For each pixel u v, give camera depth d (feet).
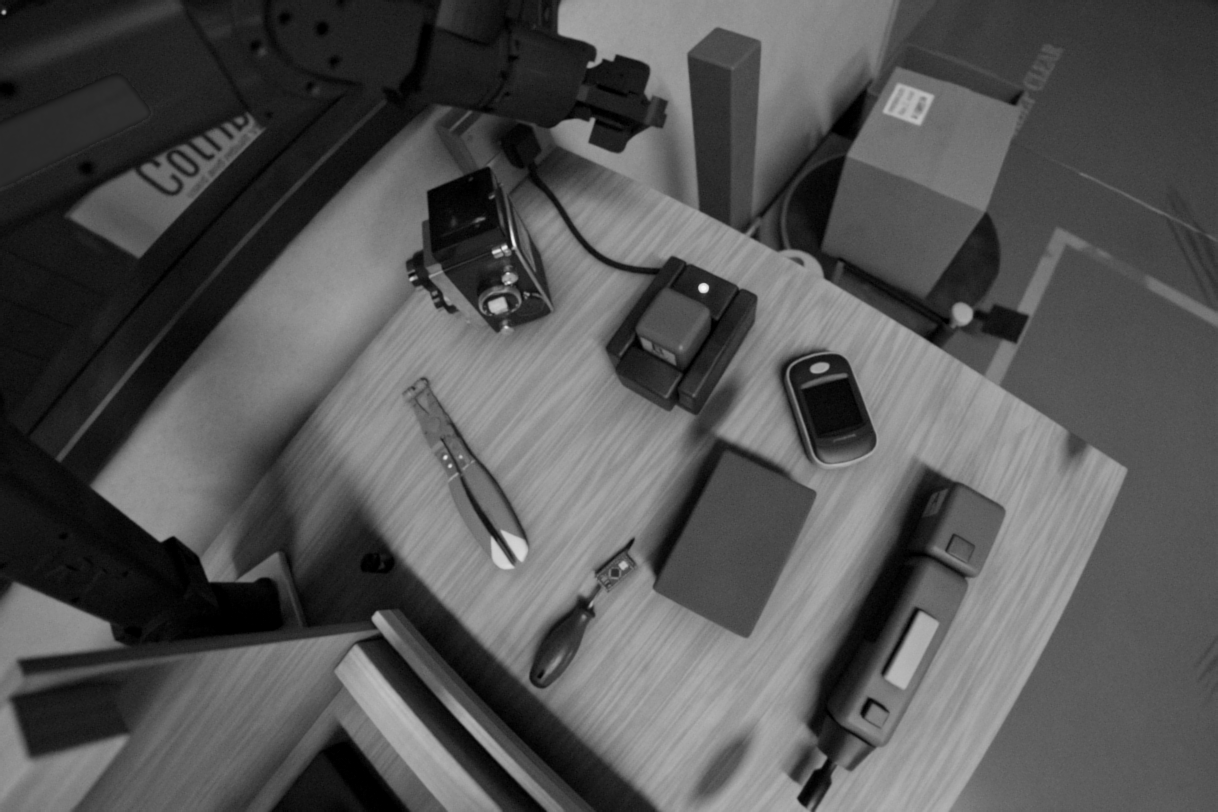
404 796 1.042
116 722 0.528
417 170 1.552
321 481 1.577
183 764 0.785
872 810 1.015
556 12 0.825
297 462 1.620
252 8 0.481
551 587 1.339
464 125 1.453
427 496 1.492
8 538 0.643
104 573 0.817
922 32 5.777
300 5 0.496
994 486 1.219
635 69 0.886
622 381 1.399
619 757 1.157
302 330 1.535
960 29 5.701
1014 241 4.534
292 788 0.996
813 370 1.341
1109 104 4.918
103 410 1.095
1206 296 3.973
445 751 0.964
